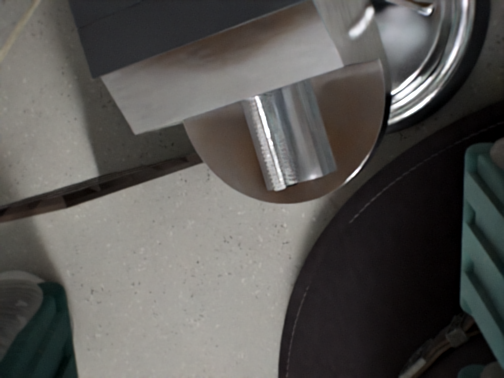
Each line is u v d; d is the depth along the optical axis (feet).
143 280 1.661
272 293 1.552
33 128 1.702
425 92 1.330
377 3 1.131
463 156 1.274
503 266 0.276
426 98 1.331
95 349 1.739
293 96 1.043
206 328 1.623
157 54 0.957
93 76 0.996
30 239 1.756
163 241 1.626
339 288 1.393
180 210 1.599
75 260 1.719
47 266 1.750
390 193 1.338
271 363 1.579
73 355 0.326
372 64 1.018
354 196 1.382
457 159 1.279
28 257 1.766
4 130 1.732
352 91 1.034
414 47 1.304
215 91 0.977
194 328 1.633
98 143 1.646
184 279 1.623
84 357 1.754
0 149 1.745
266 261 1.546
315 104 1.056
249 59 0.944
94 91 1.629
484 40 1.317
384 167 1.352
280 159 1.026
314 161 1.047
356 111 1.037
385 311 1.324
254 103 1.024
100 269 1.698
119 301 1.693
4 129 1.732
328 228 1.412
